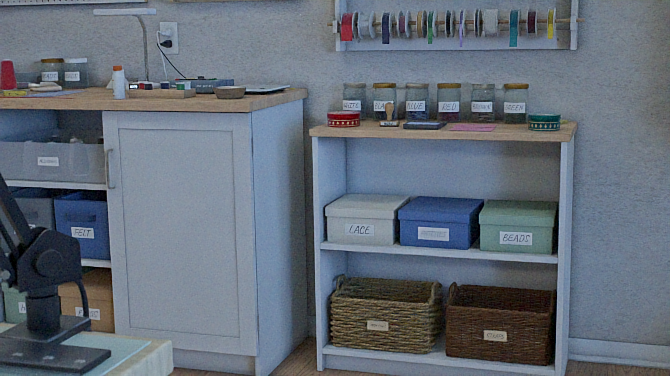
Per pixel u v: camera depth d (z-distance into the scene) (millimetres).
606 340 3100
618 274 3050
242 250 2888
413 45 3115
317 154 2938
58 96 3100
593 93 2976
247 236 2875
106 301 3131
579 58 2970
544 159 3024
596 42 2946
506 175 3071
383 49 3149
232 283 2923
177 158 2907
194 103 2828
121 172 2977
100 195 3394
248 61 3320
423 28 2999
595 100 2978
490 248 2849
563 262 2758
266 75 3308
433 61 3116
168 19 3387
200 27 3354
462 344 2969
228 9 3309
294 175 3201
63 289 3175
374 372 3040
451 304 3013
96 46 3497
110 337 718
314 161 2945
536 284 3103
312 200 3337
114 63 3486
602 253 3054
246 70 3328
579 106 2996
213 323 2969
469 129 2813
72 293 3166
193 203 2917
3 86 3371
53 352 664
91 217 3077
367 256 3271
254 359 3026
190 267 2960
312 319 3409
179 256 2965
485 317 2895
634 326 3063
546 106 3028
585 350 3115
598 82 2965
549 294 3069
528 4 2990
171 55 3408
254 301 2906
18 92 3147
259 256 2925
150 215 2972
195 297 2973
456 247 2882
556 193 3031
